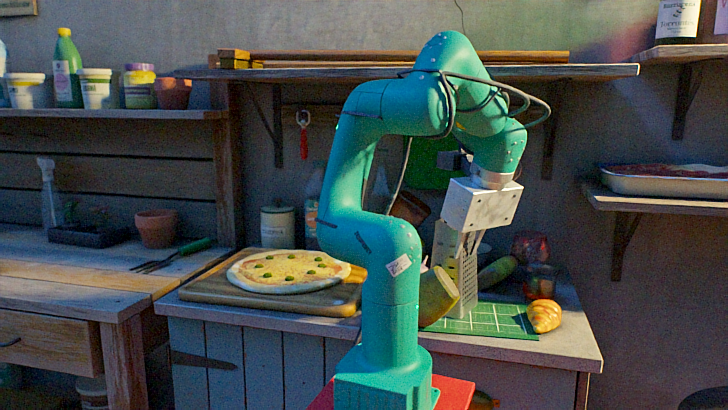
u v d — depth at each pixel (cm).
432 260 100.6
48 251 146.1
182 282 125.8
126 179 161.1
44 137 166.6
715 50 95.8
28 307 110.9
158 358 175.9
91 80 142.1
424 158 131.9
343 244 69.1
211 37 146.9
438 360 97.5
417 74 67.5
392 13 131.9
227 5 143.7
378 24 133.4
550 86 124.6
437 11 128.8
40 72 165.6
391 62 119.2
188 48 149.6
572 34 121.6
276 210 140.3
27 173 171.5
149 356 176.8
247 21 143.0
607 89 121.9
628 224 126.5
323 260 125.1
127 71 142.4
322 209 72.8
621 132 122.9
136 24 152.6
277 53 115.7
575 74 94.9
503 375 94.5
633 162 123.5
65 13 158.6
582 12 120.1
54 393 183.5
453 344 91.0
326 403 73.5
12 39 166.0
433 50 68.3
